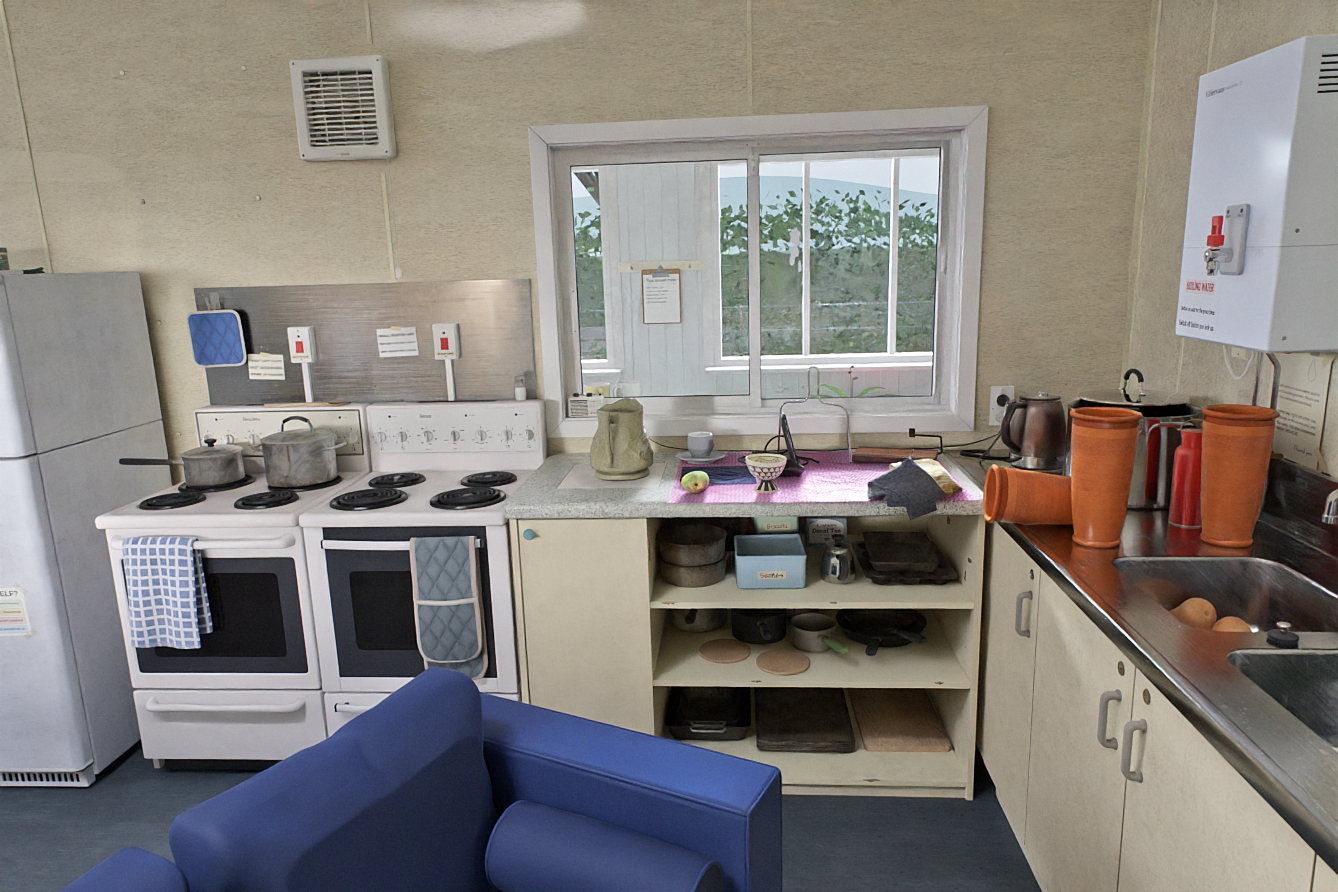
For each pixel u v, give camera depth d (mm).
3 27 2937
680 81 2818
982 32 2724
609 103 2848
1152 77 2711
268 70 2906
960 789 2597
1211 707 1299
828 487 2536
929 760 2688
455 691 1625
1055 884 1980
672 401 3104
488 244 2973
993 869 2302
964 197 2821
